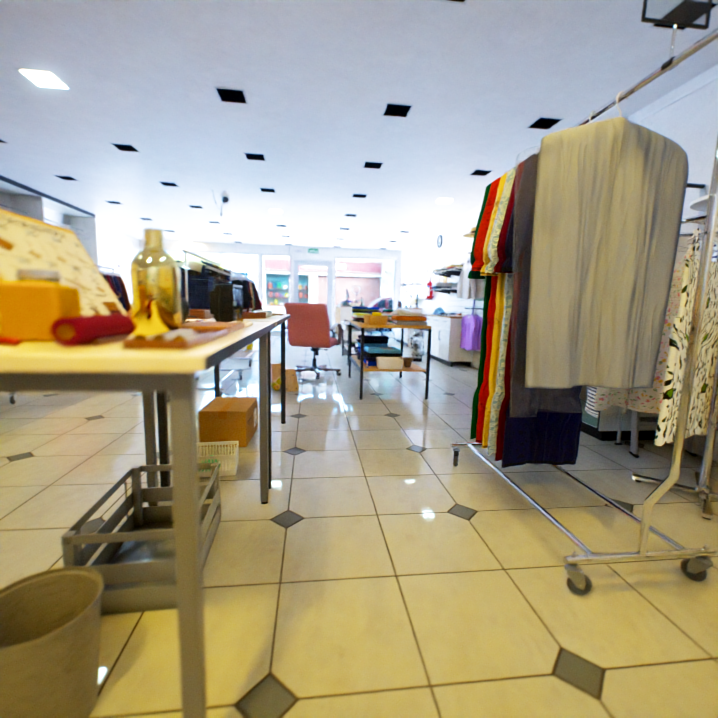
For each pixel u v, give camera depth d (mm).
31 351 602
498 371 1968
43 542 1498
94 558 1413
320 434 2824
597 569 1423
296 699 929
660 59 2480
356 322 4236
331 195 5758
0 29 2359
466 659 1045
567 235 1427
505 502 1900
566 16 2138
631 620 1192
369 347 4273
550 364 1486
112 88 2987
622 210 1451
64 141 4023
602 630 1152
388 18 2187
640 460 2484
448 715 900
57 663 786
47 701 786
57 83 2932
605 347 1510
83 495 1863
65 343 645
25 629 915
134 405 3470
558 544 1570
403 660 1037
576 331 1501
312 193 5680
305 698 932
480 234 2021
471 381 5020
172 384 628
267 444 1785
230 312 1449
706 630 1162
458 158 4208
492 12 2123
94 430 2785
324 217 7225
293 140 3853
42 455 2321
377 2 2073
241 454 2414
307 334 4863
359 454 2463
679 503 1934
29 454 2331
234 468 2110
